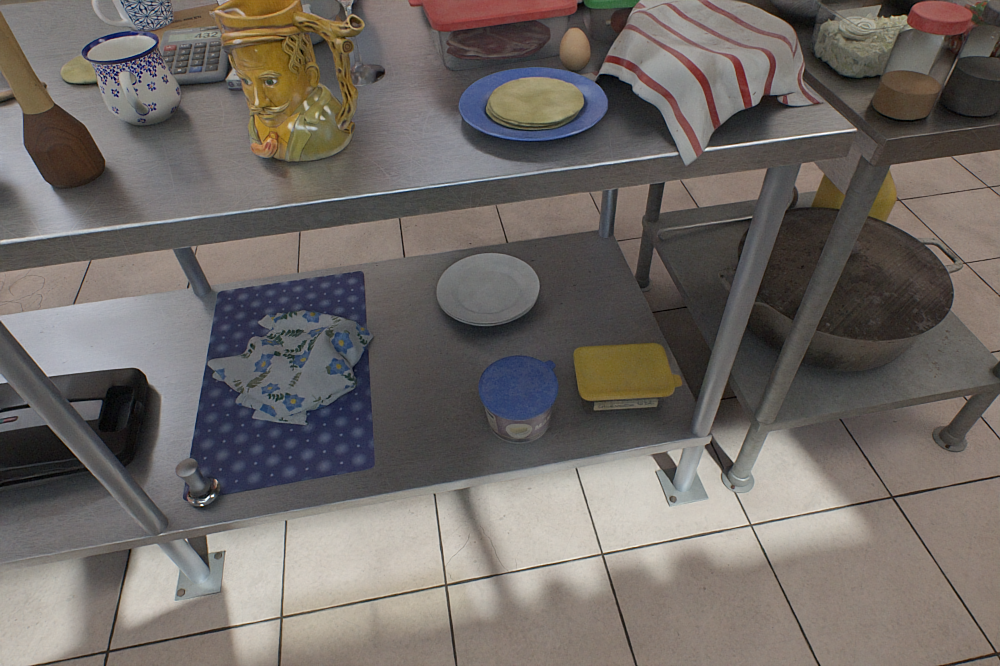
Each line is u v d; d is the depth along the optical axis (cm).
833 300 128.4
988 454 150.1
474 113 81.6
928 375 136.1
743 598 129.4
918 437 153.9
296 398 134.8
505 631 126.5
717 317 149.6
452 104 86.4
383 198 73.5
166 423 136.2
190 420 136.5
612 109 84.1
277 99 73.1
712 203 219.8
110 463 103.8
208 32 99.2
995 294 185.8
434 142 79.9
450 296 156.6
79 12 113.3
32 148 71.5
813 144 79.3
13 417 128.8
